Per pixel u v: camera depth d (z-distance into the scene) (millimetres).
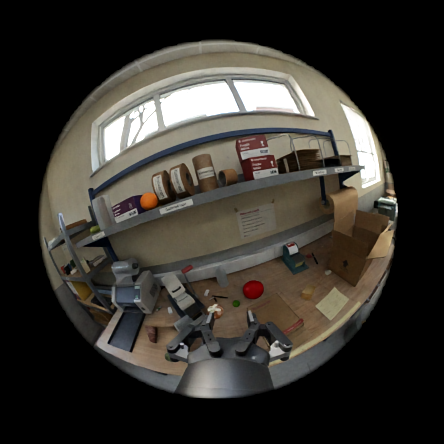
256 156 508
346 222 492
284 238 889
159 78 480
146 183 723
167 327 479
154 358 268
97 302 605
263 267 825
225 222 824
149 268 882
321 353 338
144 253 846
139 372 384
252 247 885
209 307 550
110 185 695
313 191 809
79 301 557
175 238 830
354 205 591
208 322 133
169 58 366
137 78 431
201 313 517
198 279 847
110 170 665
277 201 811
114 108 535
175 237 828
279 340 74
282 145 711
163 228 807
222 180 557
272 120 658
